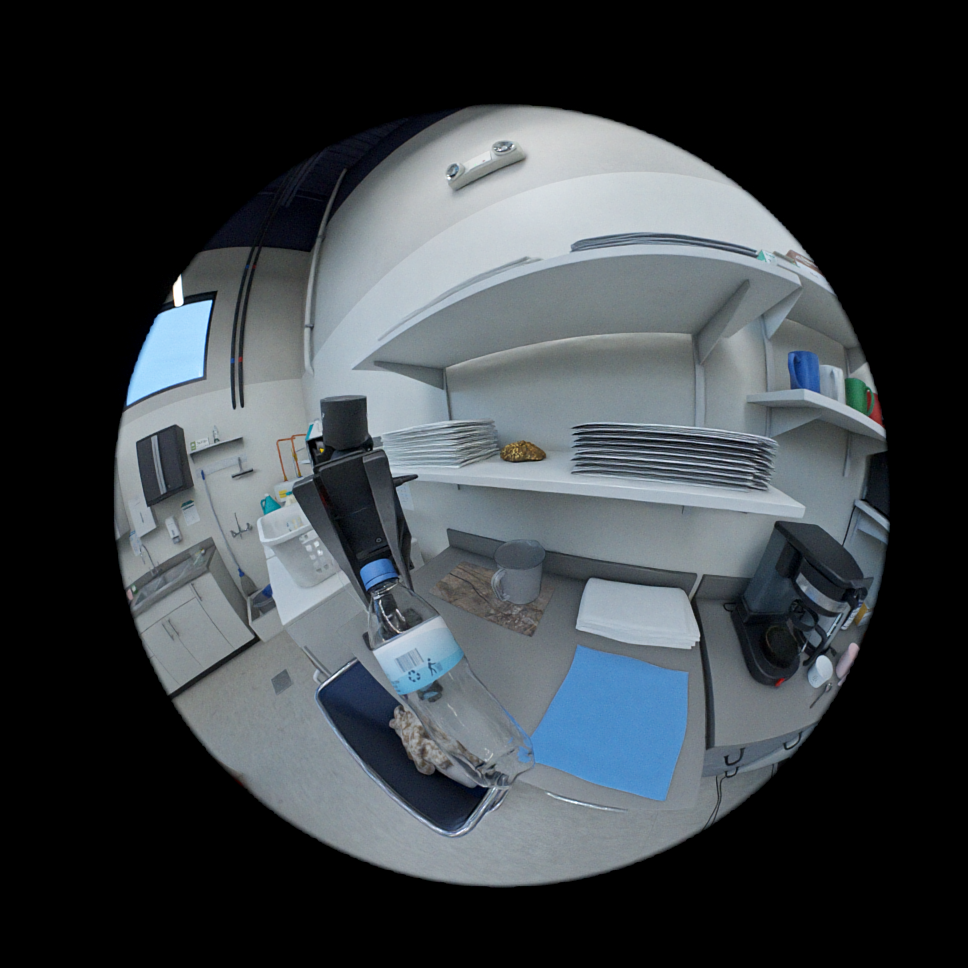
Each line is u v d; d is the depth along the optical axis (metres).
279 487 1.358
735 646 0.294
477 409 0.708
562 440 0.605
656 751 0.169
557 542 0.726
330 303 0.980
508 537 0.827
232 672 0.562
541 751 0.230
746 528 0.386
